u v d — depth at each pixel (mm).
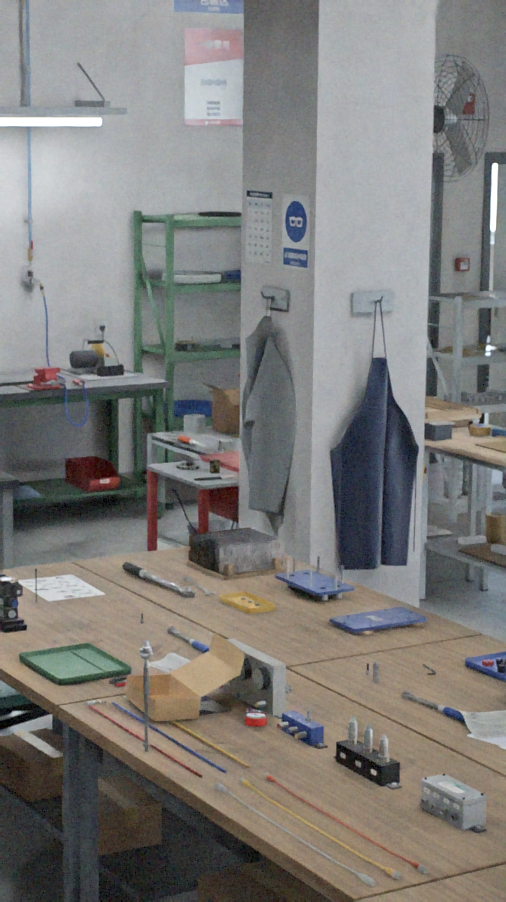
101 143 11701
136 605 6395
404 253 7789
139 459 12129
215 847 6042
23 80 11368
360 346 7757
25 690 5532
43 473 11886
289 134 7653
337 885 4142
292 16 7555
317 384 7681
